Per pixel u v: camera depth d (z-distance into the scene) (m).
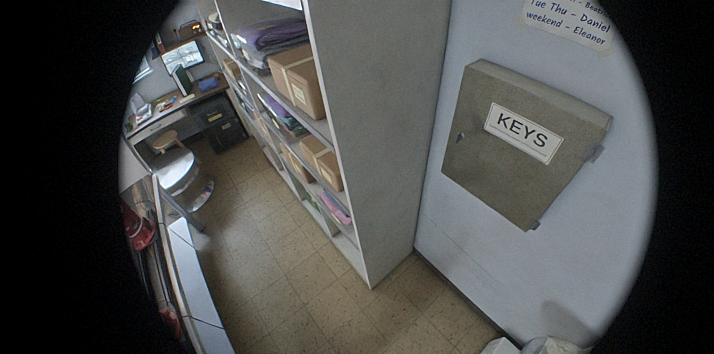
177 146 2.776
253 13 1.090
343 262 1.865
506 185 0.730
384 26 0.533
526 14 0.512
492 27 0.593
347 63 0.525
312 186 1.497
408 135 0.876
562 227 0.740
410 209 1.335
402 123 0.806
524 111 0.564
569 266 0.789
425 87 0.781
